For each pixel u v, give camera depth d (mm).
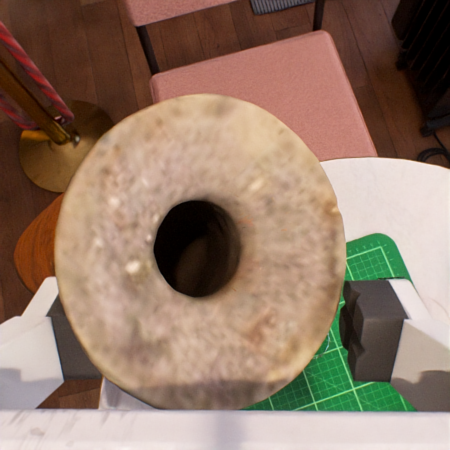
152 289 99
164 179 101
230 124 103
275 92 992
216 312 106
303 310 109
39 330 94
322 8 991
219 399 95
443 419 64
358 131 960
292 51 1016
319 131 964
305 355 105
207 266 153
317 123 969
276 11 1582
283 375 102
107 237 91
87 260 87
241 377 100
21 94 1141
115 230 93
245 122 104
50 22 1613
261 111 104
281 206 112
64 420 63
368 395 557
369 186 628
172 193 104
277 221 113
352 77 1506
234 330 105
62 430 61
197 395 93
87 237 87
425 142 1436
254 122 105
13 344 89
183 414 64
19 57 1037
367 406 554
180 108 97
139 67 1551
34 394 97
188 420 63
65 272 82
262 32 1565
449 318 578
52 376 100
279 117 976
